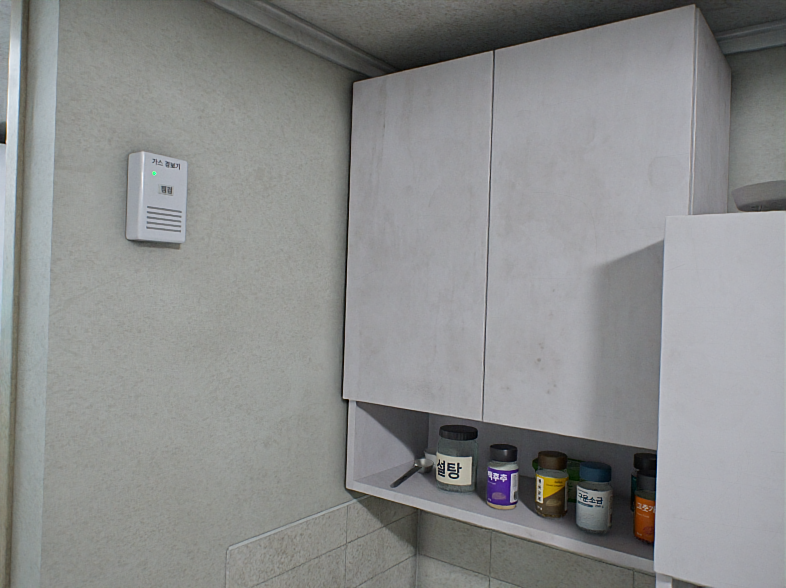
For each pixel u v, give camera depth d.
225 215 1.002
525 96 1.005
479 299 1.047
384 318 1.165
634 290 0.898
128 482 0.880
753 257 0.679
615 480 1.189
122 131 0.859
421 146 1.123
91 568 0.840
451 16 1.060
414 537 1.461
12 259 0.834
